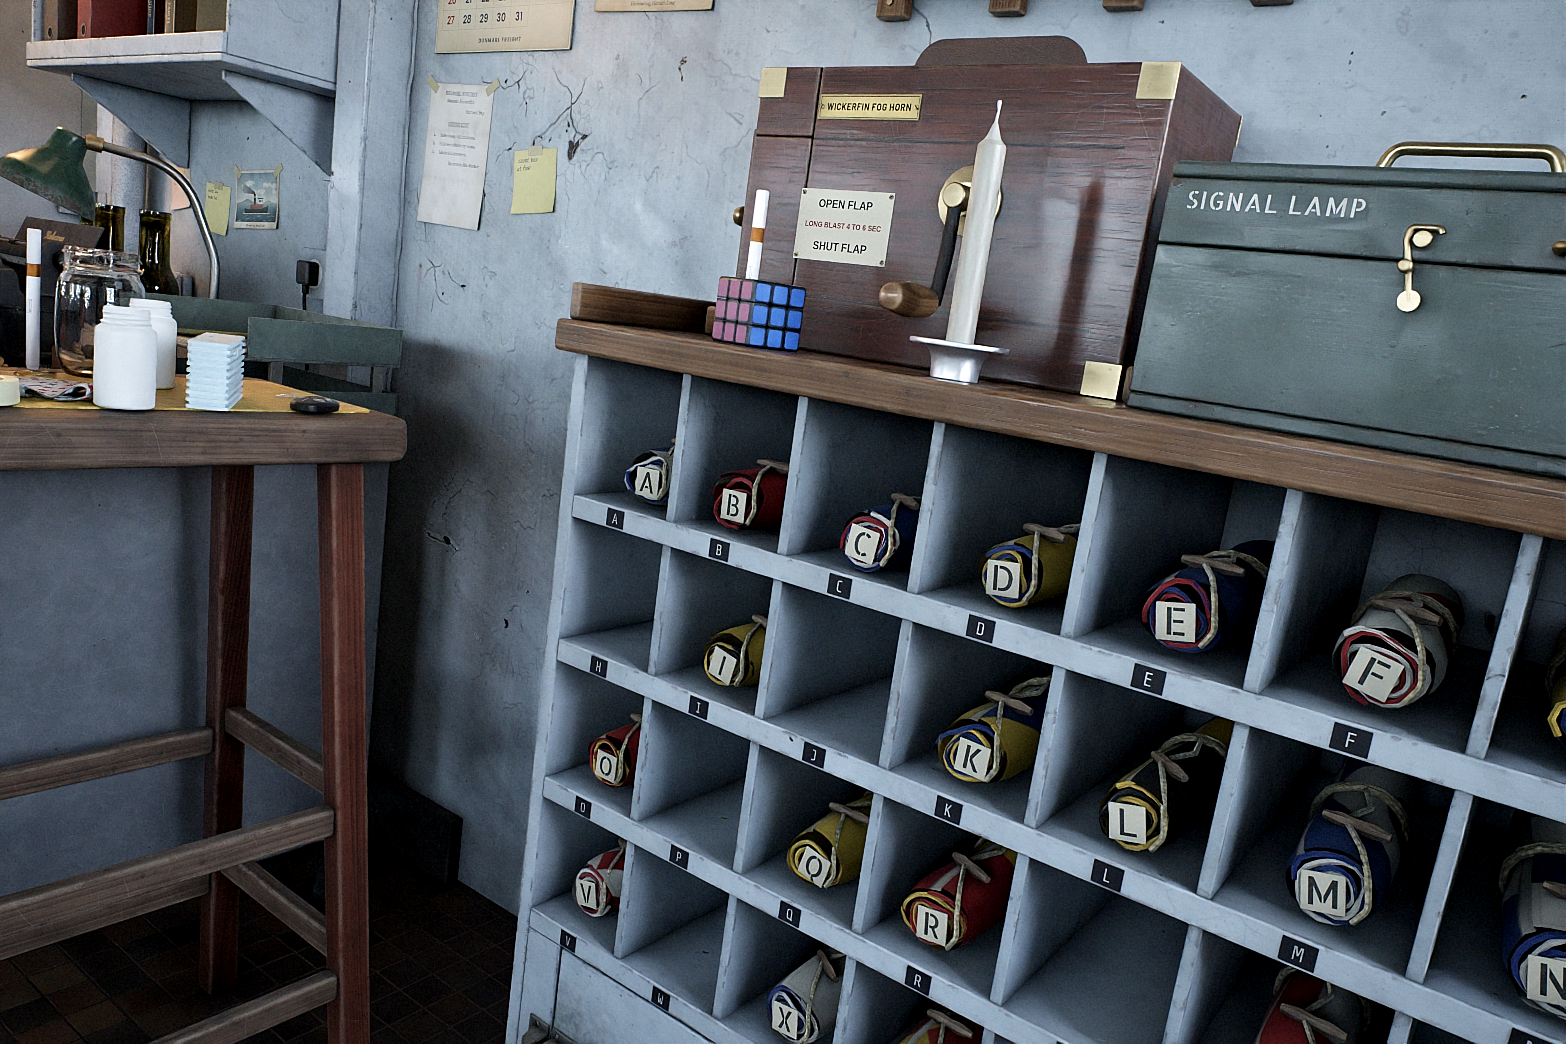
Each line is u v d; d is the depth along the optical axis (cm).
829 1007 99.1
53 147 164.3
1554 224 65.5
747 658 100.5
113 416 94.7
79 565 132.3
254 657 153.0
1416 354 70.2
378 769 195.7
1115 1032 83.9
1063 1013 85.4
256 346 142.5
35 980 146.2
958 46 106.7
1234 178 76.1
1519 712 76.9
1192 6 107.0
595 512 106.5
